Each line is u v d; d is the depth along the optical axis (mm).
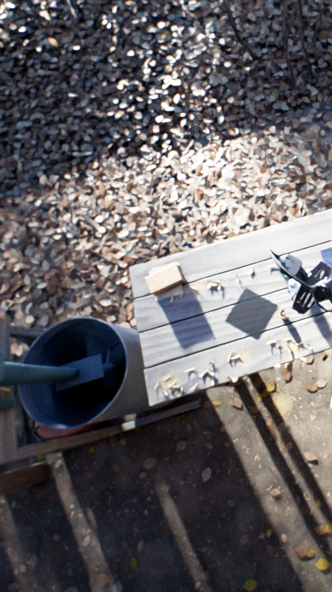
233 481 1720
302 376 1848
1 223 2320
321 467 1734
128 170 2457
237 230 2151
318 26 2639
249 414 1801
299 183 2304
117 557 1640
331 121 2541
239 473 1729
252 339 1101
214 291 1143
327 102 2610
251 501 1697
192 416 1797
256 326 1111
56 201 2337
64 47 2585
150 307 1130
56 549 1648
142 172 2439
